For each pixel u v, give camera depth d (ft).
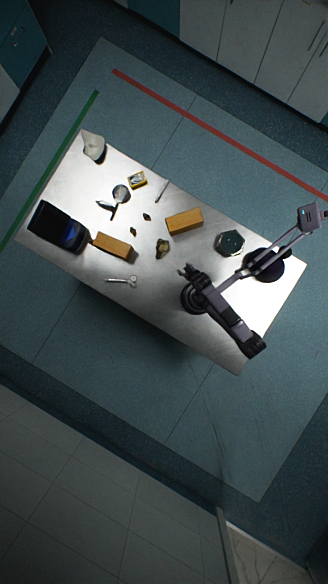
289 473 7.904
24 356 7.984
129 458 7.729
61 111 7.976
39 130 7.982
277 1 5.537
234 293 4.976
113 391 7.957
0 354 7.991
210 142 7.931
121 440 7.954
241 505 7.918
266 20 5.959
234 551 7.920
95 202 4.928
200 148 7.934
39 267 7.981
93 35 7.967
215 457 7.926
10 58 6.912
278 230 7.910
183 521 6.666
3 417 6.502
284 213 7.909
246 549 7.916
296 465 7.902
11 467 5.396
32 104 7.985
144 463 7.905
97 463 6.848
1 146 7.993
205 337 4.981
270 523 7.909
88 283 5.004
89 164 5.004
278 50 6.390
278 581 7.906
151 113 7.949
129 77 7.955
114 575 4.609
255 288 4.972
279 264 4.426
